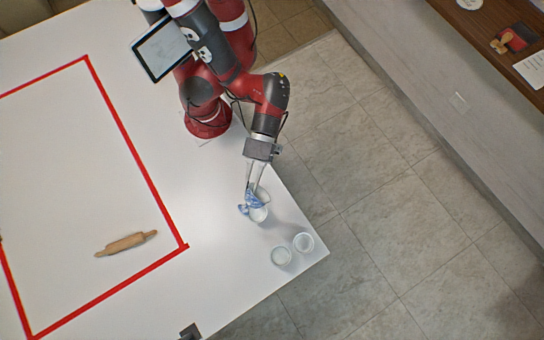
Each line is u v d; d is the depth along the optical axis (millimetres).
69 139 1316
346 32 2373
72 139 1316
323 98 2255
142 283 1124
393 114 2210
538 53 1184
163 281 1127
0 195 1235
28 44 1482
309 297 1810
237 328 1756
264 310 1787
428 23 1682
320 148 2124
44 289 1118
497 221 1956
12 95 1388
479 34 1216
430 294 1814
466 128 1835
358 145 2131
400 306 1793
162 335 1068
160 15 792
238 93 916
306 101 2247
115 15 1540
